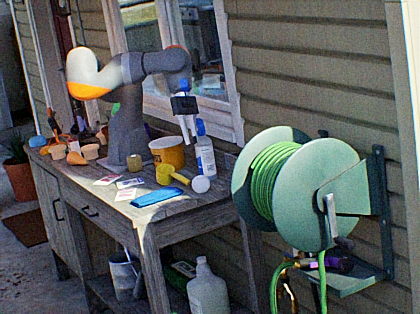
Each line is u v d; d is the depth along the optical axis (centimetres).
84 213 345.9
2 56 948.1
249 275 329.6
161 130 392.9
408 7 216.8
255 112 312.9
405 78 223.5
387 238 250.8
